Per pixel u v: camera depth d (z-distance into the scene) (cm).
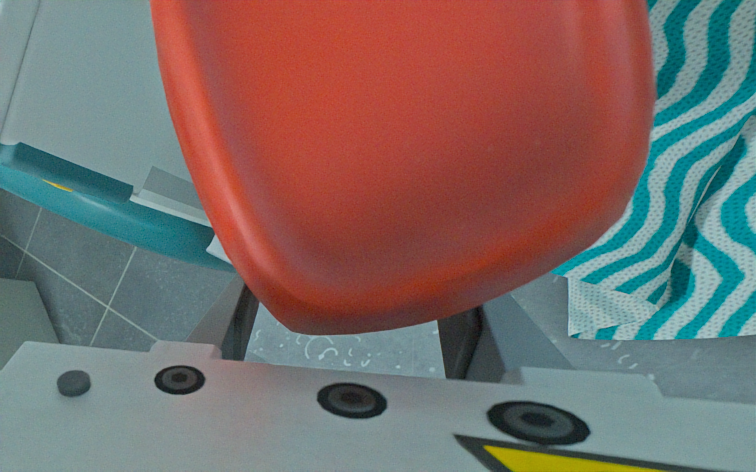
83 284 165.2
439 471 6.8
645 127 7.1
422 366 32.7
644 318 27.0
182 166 31.5
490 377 10.4
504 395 7.7
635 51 7.0
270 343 38.1
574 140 7.3
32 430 8.6
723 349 26.5
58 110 23.6
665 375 27.4
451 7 7.6
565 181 7.3
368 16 7.9
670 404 7.2
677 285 26.9
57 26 21.6
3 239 188.3
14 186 48.1
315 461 7.2
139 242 49.9
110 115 25.7
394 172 8.0
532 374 9.1
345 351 35.2
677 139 25.5
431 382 8.1
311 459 7.2
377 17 7.9
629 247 25.9
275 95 8.5
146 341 151.0
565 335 29.2
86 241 163.7
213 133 8.8
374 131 8.0
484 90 7.5
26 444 8.4
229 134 8.7
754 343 26.1
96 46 23.2
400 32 7.8
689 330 26.6
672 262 26.4
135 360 9.7
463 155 7.7
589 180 7.2
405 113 7.9
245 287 14.2
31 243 179.3
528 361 9.9
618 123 7.1
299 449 7.4
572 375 8.9
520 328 10.7
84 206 47.2
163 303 146.9
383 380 8.2
